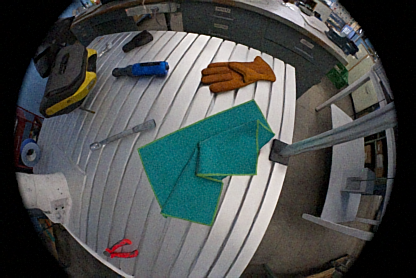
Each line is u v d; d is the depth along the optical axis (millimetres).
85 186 282
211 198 289
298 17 327
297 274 740
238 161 305
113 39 429
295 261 800
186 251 259
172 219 279
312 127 1124
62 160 282
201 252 259
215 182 294
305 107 1173
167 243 263
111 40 423
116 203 290
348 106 1243
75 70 234
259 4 319
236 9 360
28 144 202
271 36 431
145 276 227
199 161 292
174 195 279
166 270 240
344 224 856
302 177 1012
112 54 395
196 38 416
